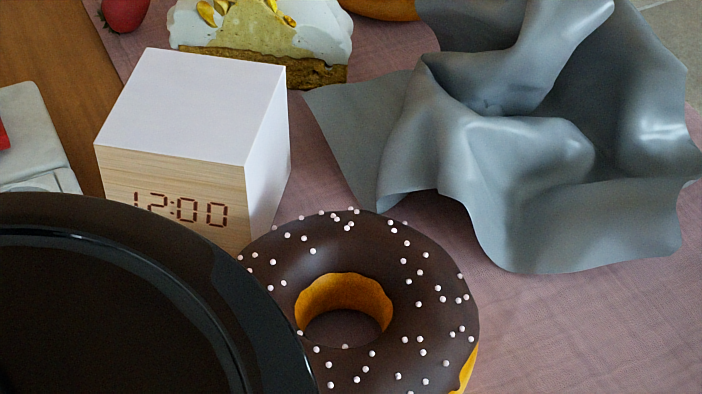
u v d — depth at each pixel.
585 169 0.477
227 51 0.525
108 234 0.202
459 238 0.464
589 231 0.437
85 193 0.485
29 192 0.213
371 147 0.489
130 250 0.200
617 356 0.421
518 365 0.418
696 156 0.464
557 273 0.451
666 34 1.810
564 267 0.441
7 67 0.547
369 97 0.509
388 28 0.568
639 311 0.437
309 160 0.498
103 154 0.418
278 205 0.476
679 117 0.469
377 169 0.486
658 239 0.431
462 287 0.400
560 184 0.478
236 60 0.450
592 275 0.450
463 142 0.438
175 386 0.183
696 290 0.444
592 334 0.429
